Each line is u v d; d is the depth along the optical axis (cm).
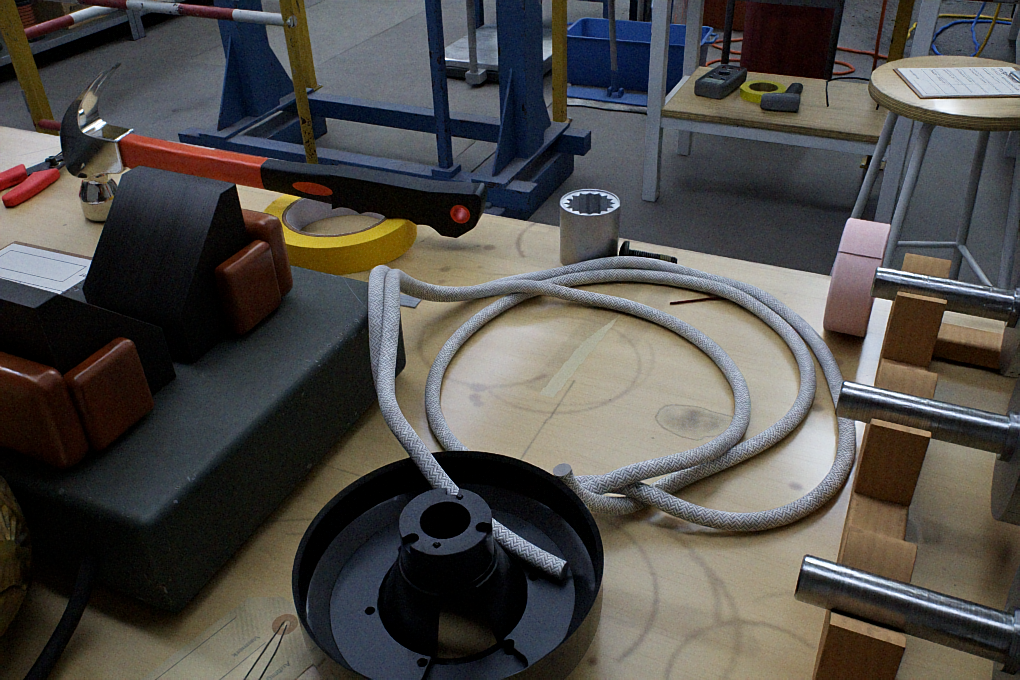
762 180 272.9
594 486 42.5
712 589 40.0
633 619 38.8
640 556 41.7
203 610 39.9
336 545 39.7
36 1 389.1
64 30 390.4
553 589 38.0
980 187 264.6
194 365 44.6
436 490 36.8
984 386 51.3
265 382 43.3
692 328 55.5
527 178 255.2
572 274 61.2
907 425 39.3
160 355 42.5
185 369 44.3
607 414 50.2
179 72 376.1
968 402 50.2
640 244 66.3
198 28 431.0
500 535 39.0
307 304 49.0
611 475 42.6
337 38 410.3
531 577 38.9
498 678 35.0
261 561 42.1
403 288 55.4
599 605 35.6
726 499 44.5
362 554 39.9
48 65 389.5
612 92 332.4
